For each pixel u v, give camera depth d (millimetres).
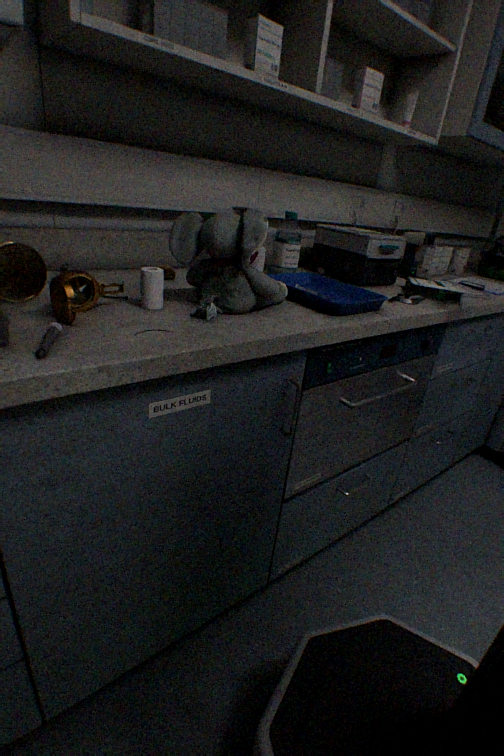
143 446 675
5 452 532
